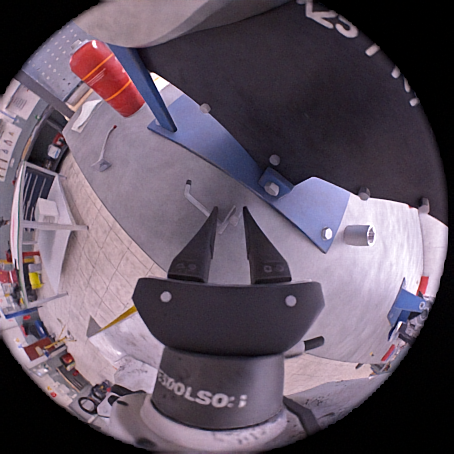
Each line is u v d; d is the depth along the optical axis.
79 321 1.154
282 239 0.150
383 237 0.119
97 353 1.071
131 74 0.070
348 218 0.138
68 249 1.252
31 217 1.139
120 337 0.220
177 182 0.170
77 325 1.157
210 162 0.161
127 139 0.190
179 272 0.078
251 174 0.153
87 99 0.257
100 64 0.063
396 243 0.105
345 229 0.137
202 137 0.164
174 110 0.175
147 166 0.178
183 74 0.065
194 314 0.053
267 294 0.057
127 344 0.216
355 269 0.128
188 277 0.077
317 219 0.138
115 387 0.089
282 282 0.070
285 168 0.103
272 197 0.148
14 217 0.380
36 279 1.187
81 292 1.172
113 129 0.196
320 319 0.128
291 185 0.112
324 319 0.127
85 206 1.250
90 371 1.046
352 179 0.052
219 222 0.145
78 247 1.221
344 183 0.061
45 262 1.069
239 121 0.089
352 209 0.138
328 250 0.140
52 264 1.026
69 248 1.249
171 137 0.169
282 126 0.067
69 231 0.990
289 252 0.147
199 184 0.167
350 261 0.131
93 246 1.185
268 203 0.150
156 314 0.053
